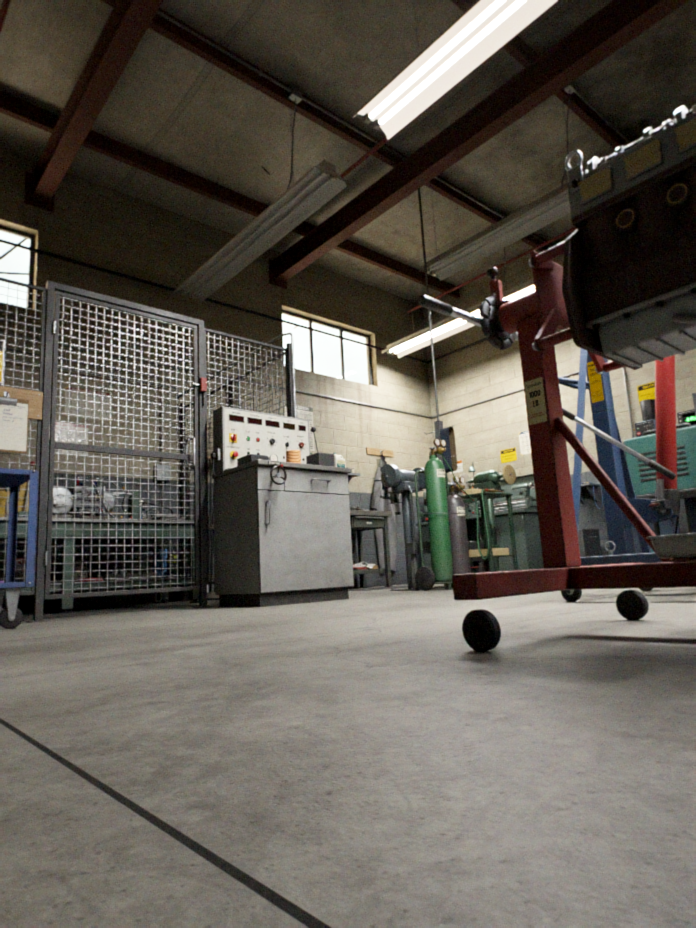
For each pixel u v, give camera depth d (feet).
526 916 0.904
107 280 19.854
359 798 1.418
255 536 12.060
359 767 1.646
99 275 19.701
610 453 9.012
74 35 14.602
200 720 2.319
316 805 1.390
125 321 20.024
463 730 1.964
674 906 0.908
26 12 13.956
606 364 4.908
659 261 3.835
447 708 2.288
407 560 17.675
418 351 29.983
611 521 8.922
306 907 0.962
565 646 3.809
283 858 1.135
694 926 0.856
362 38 15.113
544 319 4.516
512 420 26.178
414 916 0.920
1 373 11.222
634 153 4.057
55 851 1.222
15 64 15.326
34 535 9.458
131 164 18.635
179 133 17.965
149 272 20.919
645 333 3.960
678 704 2.149
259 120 17.651
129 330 20.063
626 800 1.318
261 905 0.975
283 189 20.842
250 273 23.841
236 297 23.190
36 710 2.698
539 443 4.695
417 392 29.386
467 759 1.663
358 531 24.831
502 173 20.622
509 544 23.463
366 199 20.744
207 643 5.270
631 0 13.958
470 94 17.103
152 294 20.850
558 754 1.662
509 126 18.431
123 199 20.741
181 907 0.983
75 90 15.710
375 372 27.799
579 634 4.402
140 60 15.410
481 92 17.062
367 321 27.882
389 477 17.624
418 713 2.234
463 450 28.100
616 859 1.061
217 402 21.828
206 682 3.200
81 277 19.292
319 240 22.673
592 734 1.836
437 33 15.135
